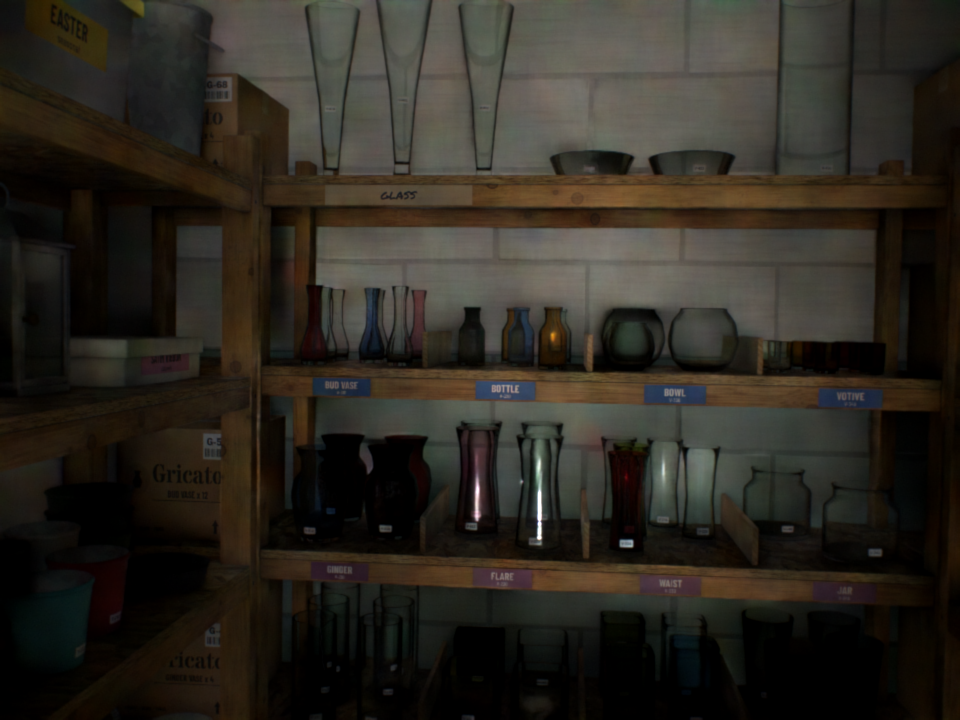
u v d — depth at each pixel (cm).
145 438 200.4
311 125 231.9
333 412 233.8
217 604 171.6
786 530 207.4
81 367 153.8
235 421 187.3
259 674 194.6
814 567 185.4
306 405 227.3
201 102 176.1
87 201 188.7
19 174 169.9
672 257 224.6
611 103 224.7
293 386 191.6
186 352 176.0
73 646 130.6
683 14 222.3
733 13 221.3
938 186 178.1
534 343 228.5
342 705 210.2
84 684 125.8
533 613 230.8
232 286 186.4
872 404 180.6
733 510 207.7
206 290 236.0
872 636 216.6
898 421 220.8
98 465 193.2
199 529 199.8
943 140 180.5
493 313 229.1
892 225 212.7
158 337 172.7
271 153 196.0
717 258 223.6
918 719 205.0
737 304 223.5
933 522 181.9
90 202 188.7
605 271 226.2
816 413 222.6
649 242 224.9
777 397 182.3
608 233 225.8
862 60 218.8
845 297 220.9
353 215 229.0
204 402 163.6
